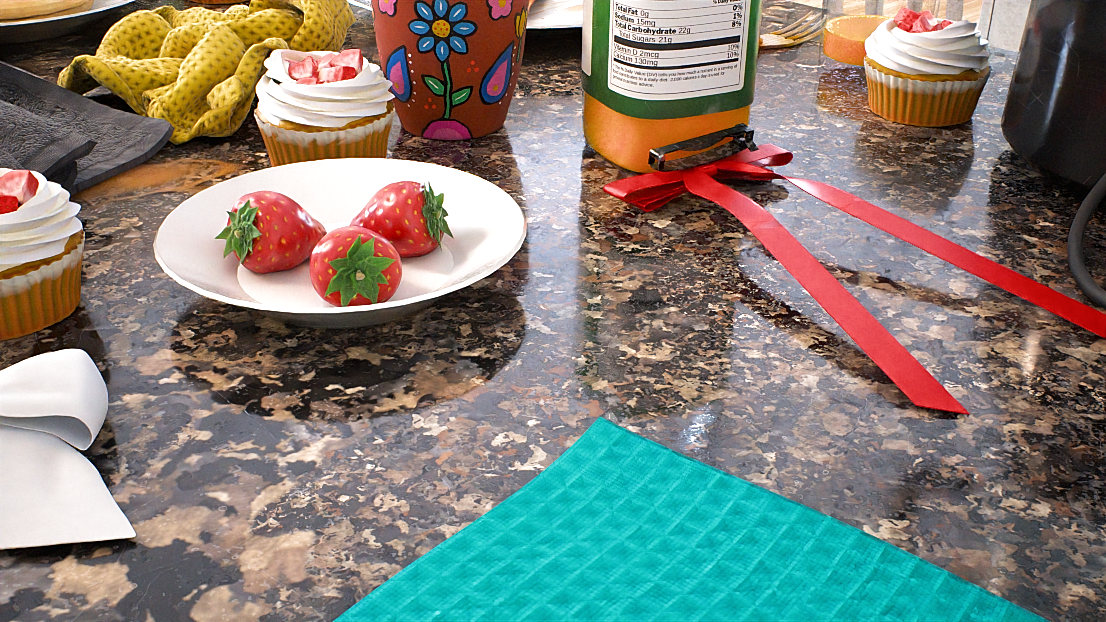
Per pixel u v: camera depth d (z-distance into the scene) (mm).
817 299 462
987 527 360
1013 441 399
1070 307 471
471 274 469
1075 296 489
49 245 447
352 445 394
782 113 679
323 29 676
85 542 351
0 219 437
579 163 611
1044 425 408
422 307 459
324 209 536
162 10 727
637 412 413
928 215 558
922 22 658
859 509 367
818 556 346
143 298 481
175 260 467
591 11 587
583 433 401
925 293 490
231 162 608
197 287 439
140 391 421
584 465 383
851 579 338
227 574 339
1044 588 337
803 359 444
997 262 516
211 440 396
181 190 576
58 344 449
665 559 345
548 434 401
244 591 333
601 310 476
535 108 683
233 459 387
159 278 496
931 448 395
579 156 619
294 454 389
